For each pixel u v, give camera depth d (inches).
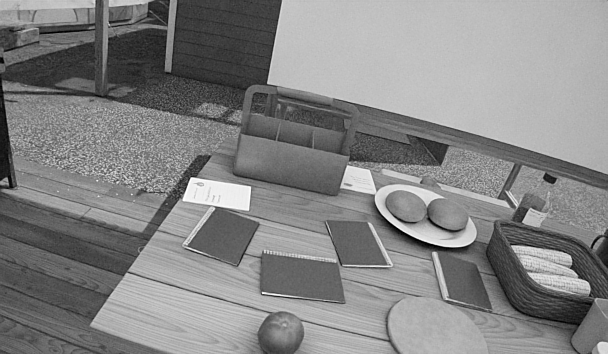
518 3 49.13
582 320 25.96
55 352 53.43
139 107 139.03
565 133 57.19
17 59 171.71
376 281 27.78
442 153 138.30
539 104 55.81
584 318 23.90
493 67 54.52
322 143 40.72
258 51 166.67
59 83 149.77
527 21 50.10
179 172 104.08
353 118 35.92
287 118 153.33
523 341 24.43
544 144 58.86
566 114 55.63
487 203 42.04
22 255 68.36
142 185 95.78
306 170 36.11
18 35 73.05
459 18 51.98
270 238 30.10
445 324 24.45
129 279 24.02
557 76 53.05
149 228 82.11
